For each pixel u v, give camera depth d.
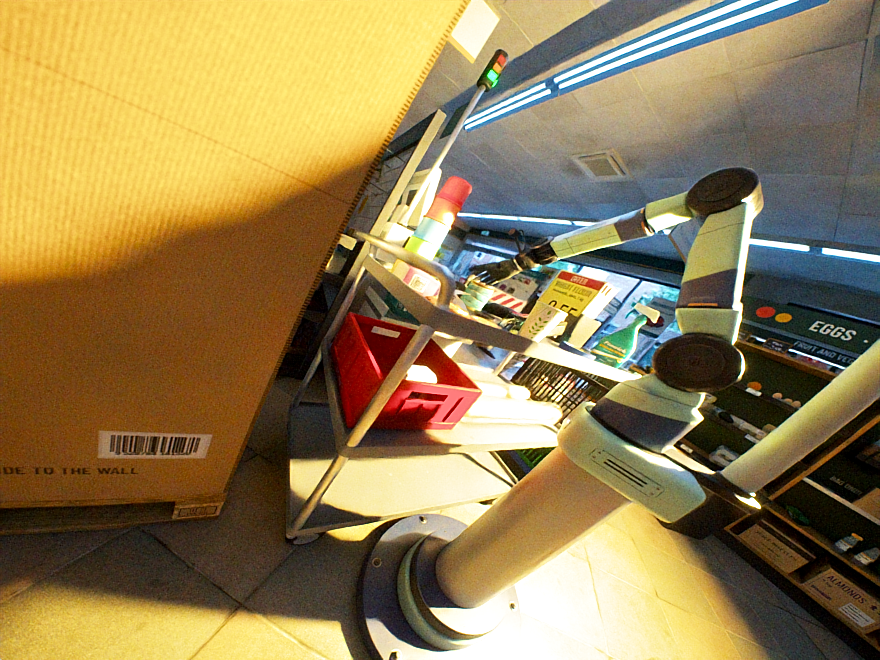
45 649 0.347
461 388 0.622
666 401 0.415
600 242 0.629
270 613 0.525
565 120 2.641
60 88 0.215
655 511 0.388
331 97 0.303
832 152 1.622
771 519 1.518
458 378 0.735
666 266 4.826
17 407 0.345
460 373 0.735
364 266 0.761
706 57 1.466
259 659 0.450
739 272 0.410
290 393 1.244
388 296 1.380
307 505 0.552
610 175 3.205
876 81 1.142
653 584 1.029
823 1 0.831
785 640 0.966
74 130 0.235
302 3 0.245
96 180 0.263
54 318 0.312
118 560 0.492
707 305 0.419
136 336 0.364
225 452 0.544
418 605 0.578
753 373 1.870
